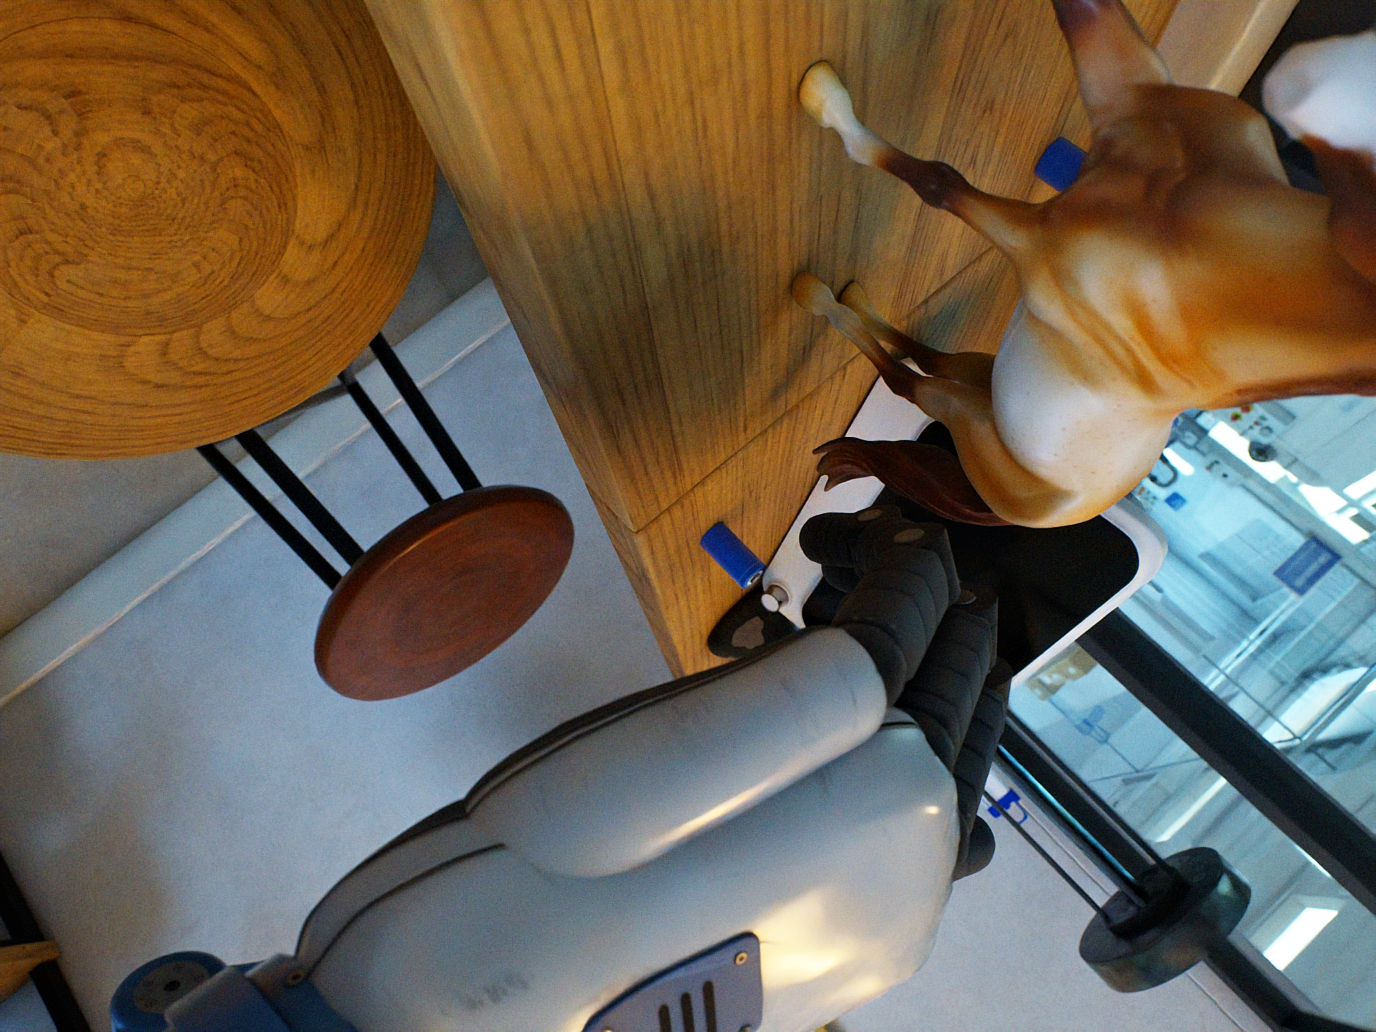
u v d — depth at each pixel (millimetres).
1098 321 166
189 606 1392
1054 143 323
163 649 1372
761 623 540
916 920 186
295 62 370
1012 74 261
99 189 357
